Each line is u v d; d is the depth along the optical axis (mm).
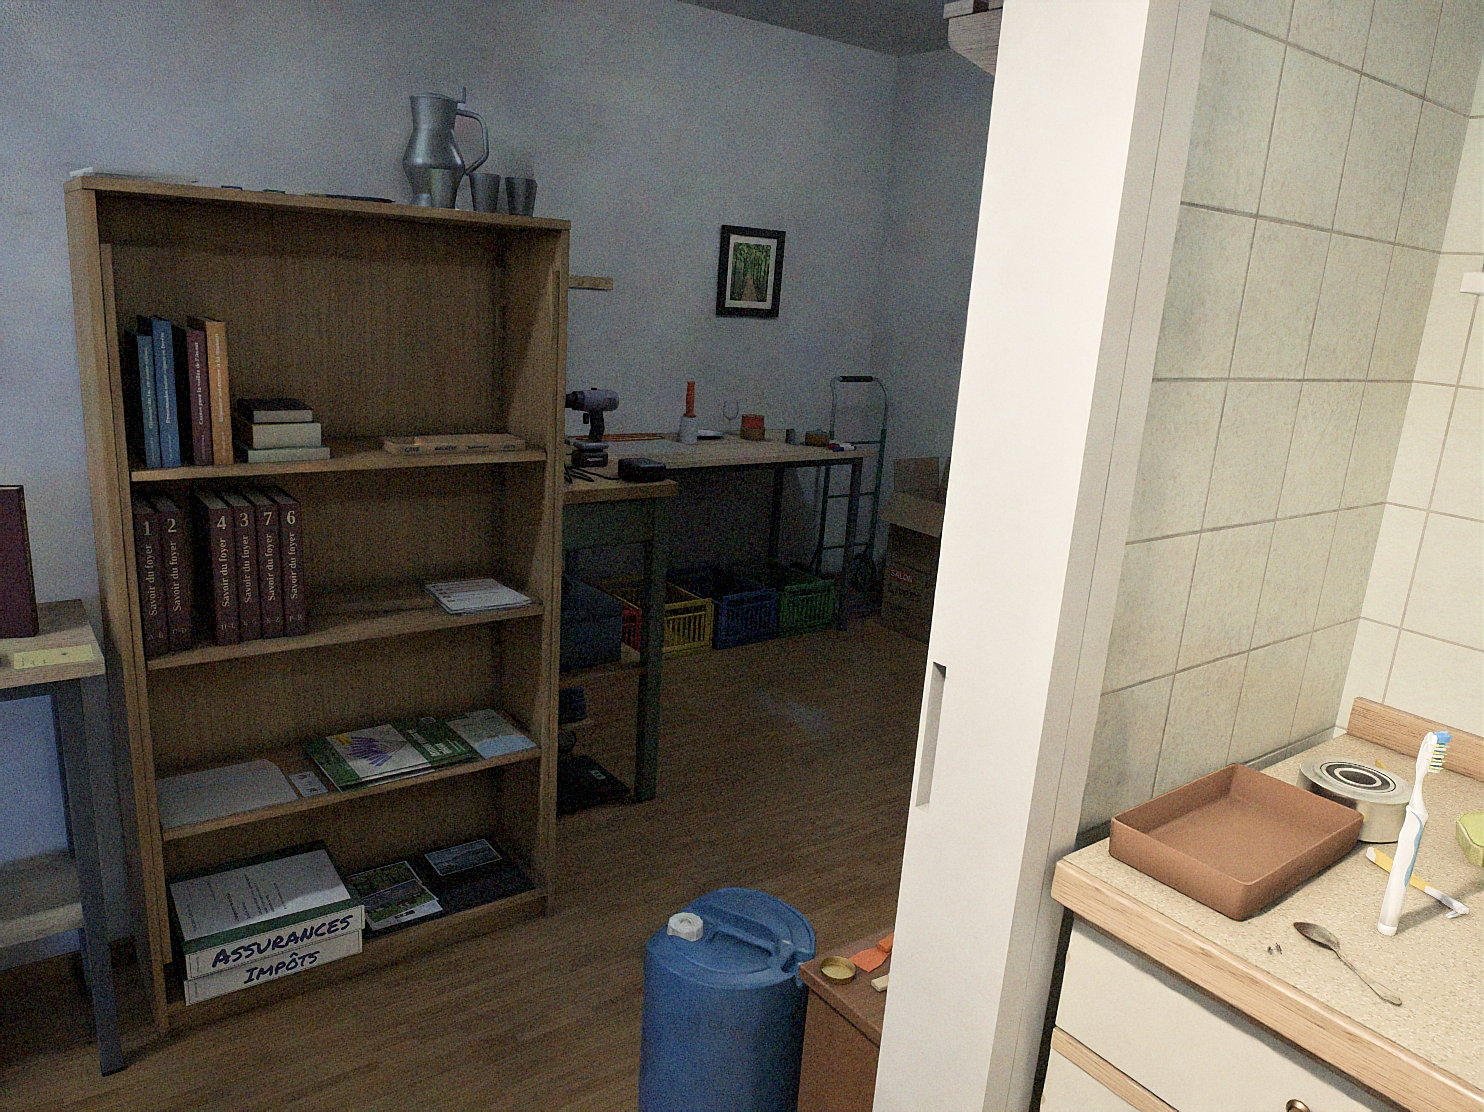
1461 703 1250
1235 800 1136
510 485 2277
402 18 1983
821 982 1504
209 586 1834
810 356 4754
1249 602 1142
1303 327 1067
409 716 2332
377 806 2339
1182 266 915
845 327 4835
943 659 1029
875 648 4297
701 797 2964
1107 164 831
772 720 3520
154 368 1665
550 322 2017
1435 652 1268
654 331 4241
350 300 2040
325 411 2064
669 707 3569
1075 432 881
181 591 1774
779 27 4236
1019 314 914
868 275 4840
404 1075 1872
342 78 1948
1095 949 1003
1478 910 953
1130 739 1061
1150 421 943
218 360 1709
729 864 2632
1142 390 905
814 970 1528
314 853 2209
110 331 1588
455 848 2449
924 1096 1115
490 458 2013
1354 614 1321
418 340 2139
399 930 2154
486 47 2089
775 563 4739
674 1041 1643
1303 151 987
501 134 2151
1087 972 1013
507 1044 1966
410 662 2302
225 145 1861
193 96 1813
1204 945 877
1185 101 843
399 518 2207
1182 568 1039
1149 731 1080
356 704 2251
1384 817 1056
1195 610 1076
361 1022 1995
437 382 2184
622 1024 2041
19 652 1627
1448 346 1223
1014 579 949
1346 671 1351
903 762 3271
